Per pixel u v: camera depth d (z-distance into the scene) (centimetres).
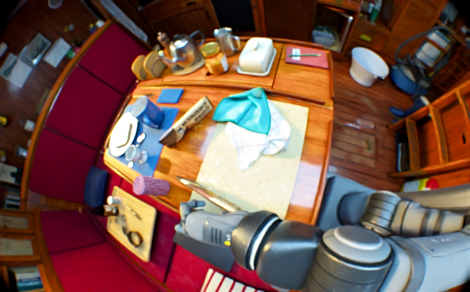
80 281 27.2
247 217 12.7
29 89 36.8
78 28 57.7
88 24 65.0
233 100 40.3
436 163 44.5
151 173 40.3
